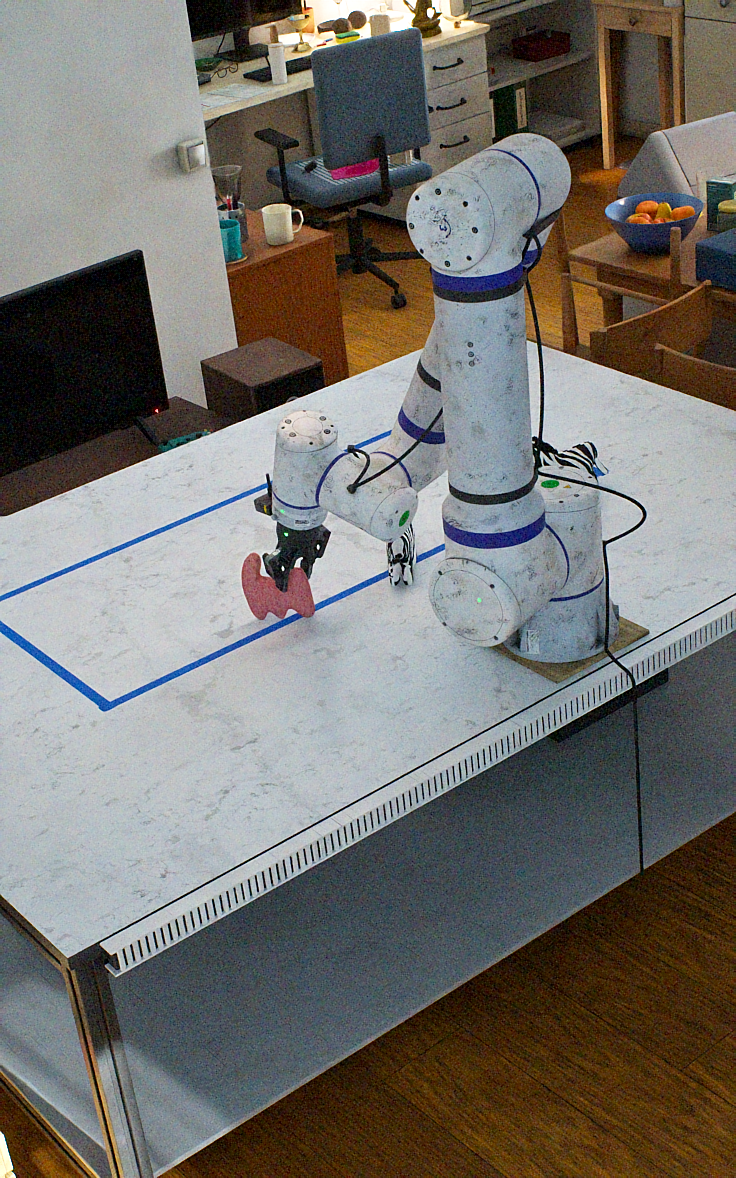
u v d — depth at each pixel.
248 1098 2.985
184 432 4.637
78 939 2.566
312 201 6.482
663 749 3.702
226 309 4.994
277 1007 3.165
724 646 4.012
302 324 5.232
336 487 2.962
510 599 2.802
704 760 3.654
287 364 4.692
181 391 4.986
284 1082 3.007
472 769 2.878
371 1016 3.120
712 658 3.976
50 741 3.016
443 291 2.626
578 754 3.720
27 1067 3.104
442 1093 3.266
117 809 2.828
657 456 3.684
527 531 2.794
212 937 3.347
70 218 4.595
